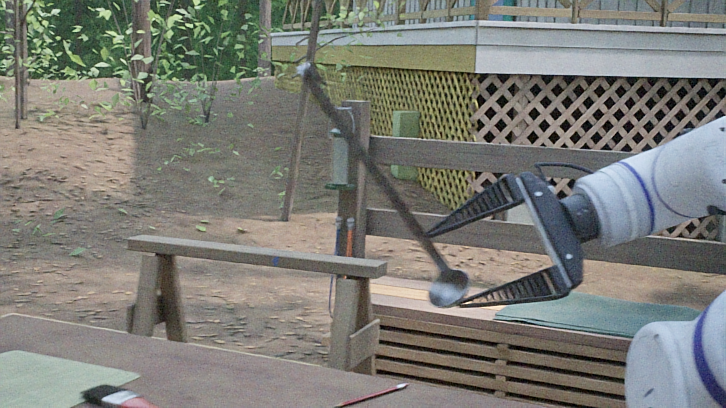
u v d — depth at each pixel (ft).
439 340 11.890
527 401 11.525
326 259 9.948
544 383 11.570
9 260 20.894
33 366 5.986
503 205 4.184
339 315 9.782
